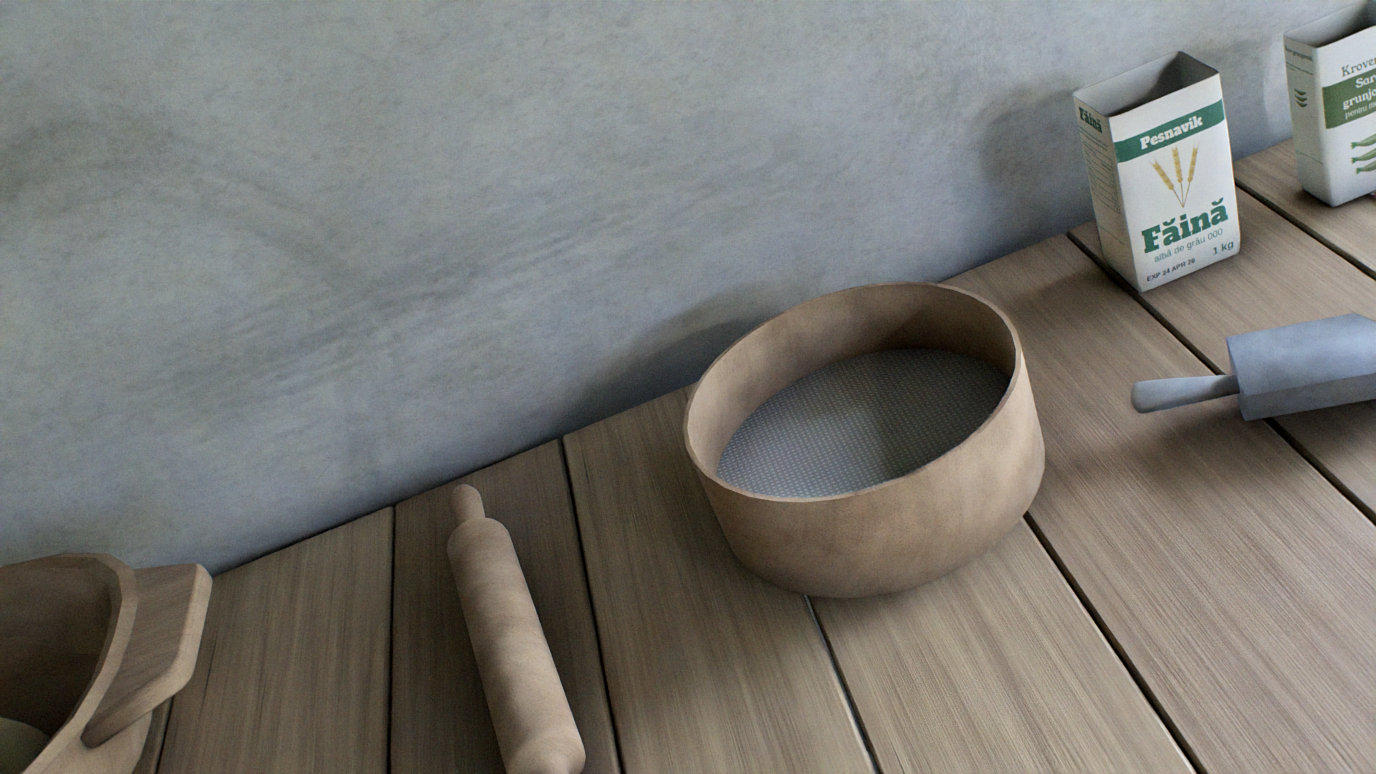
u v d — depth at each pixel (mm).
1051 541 861
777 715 822
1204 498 843
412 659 996
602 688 900
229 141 1017
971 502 851
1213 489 846
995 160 1147
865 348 1066
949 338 1022
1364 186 1041
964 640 818
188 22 965
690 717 846
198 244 1055
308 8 977
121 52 967
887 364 1047
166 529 1186
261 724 993
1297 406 849
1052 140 1147
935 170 1141
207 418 1136
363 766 915
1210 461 868
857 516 837
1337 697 687
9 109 973
